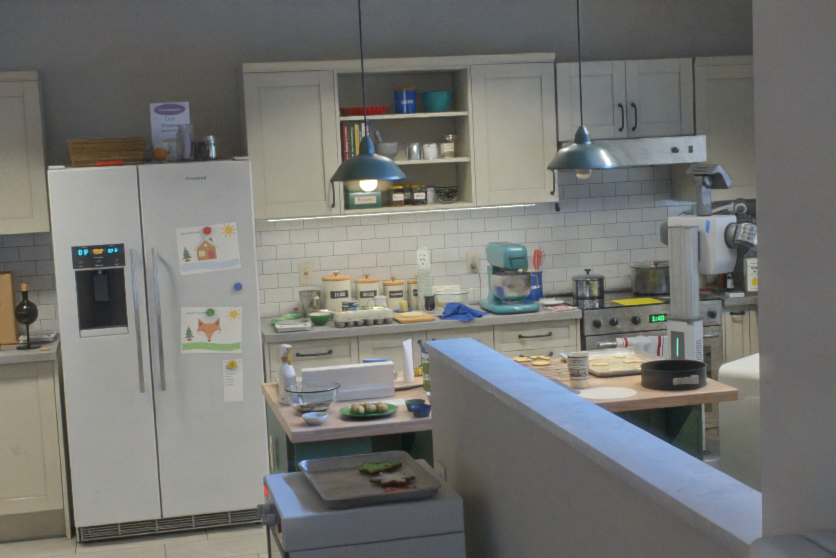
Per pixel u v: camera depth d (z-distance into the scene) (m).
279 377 4.663
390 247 7.097
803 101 0.491
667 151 6.877
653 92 6.995
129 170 5.990
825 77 0.475
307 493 2.678
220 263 6.121
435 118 7.046
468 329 6.617
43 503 6.236
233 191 6.103
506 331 6.670
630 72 6.948
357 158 4.589
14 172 6.319
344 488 2.698
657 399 4.493
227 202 6.102
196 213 6.075
